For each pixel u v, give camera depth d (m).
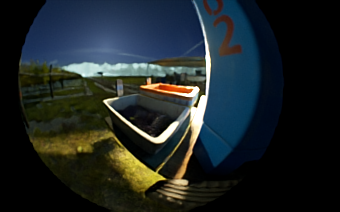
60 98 1.794
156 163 0.234
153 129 0.391
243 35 0.061
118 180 0.268
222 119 0.152
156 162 0.240
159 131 0.416
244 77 0.089
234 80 0.123
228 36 0.113
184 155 0.263
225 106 0.150
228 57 0.136
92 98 2.611
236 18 0.056
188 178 0.116
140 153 0.298
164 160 0.256
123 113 0.612
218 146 0.130
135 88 5.102
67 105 1.456
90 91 3.699
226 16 0.085
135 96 0.841
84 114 1.379
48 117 0.527
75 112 1.322
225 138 0.114
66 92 2.652
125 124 0.326
